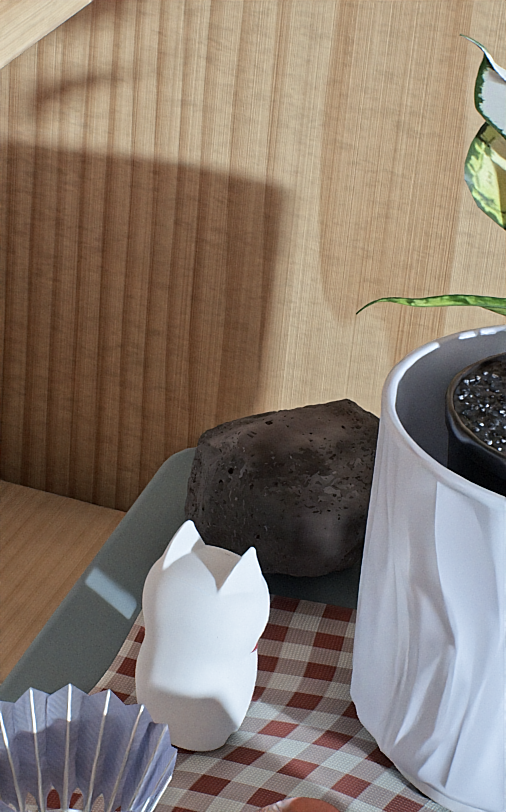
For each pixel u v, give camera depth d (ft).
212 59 3.427
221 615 2.646
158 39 3.442
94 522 3.711
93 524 3.706
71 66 3.510
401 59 3.327
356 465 2.971
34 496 3.766
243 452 2.941
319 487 2.940
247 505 2.930
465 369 2.675
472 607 2.497
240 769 2.724
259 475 2.920
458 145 3.357
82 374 3.752
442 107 3.339
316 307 3.553
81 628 2.959
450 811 2.689
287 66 3.391
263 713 2.828
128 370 3.719
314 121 3.416
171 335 3.663
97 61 3.492
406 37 3.310
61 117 3.555
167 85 3.470
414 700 2.600
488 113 2.385
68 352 3.742
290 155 3.454
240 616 2.654
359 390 3.593
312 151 3.439
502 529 2.430
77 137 3.561
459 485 2.445
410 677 2.593
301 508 2.923
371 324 3.534
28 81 3.546
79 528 3.691
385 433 2.569
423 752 2.613
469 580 2.486
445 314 3.485
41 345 3.754
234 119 3.458
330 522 2.938
